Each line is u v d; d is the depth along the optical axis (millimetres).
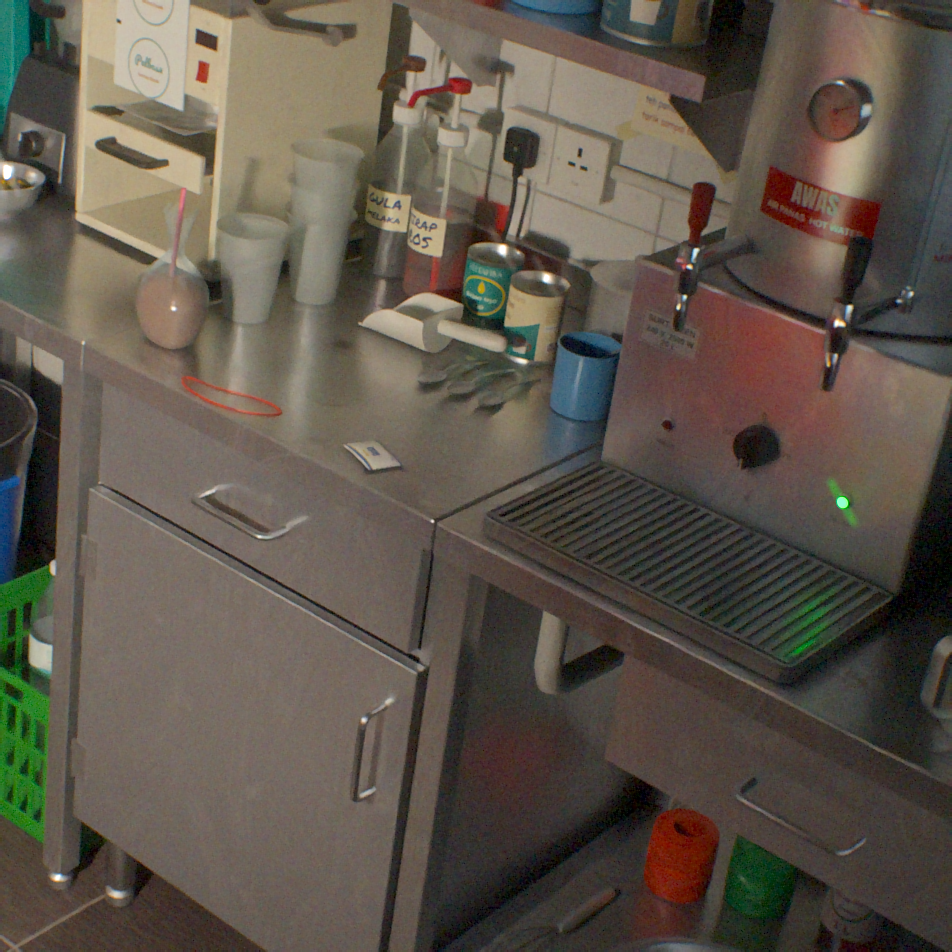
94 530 2516
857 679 1916
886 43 1873
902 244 1947
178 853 2604
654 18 2298
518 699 2420
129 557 2485
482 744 2393
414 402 2356
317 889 2436
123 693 2579
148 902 2829
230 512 2333
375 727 2278
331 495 2190
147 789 2607
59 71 2774
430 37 2557
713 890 2656
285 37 2508
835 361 1913
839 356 1911
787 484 2074
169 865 2625
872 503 2014
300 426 2262
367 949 2406
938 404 1934
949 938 1843
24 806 2979
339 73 2617
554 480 2164
